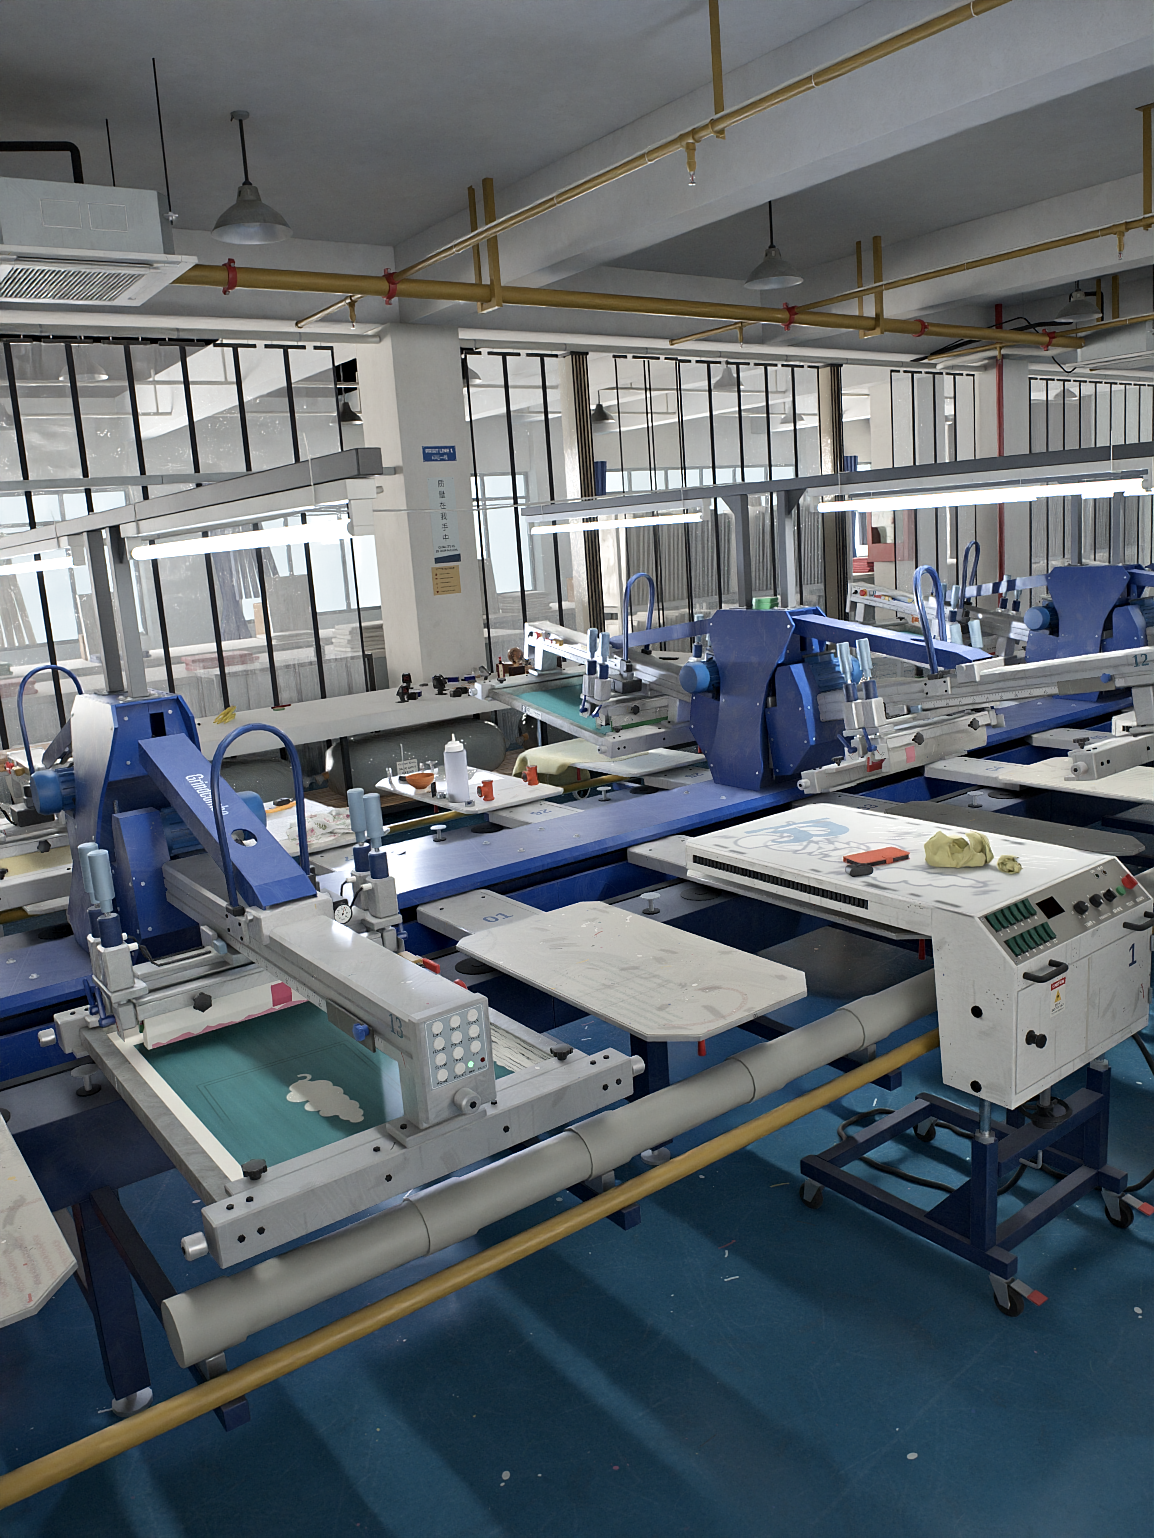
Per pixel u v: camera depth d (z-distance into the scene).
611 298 7.779
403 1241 1.910
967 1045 2.527
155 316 7.603
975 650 3.605
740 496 4.244
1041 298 12.459
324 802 7.917
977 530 13.543
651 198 6.228
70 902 3.016
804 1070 2.477
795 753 4.091
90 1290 2.449
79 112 5.471
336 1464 2.324
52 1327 2.809
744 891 3.136
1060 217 8.288
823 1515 2.114
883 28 4.881
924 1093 3.377
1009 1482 2.150
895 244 9.469
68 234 4.824
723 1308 2.726
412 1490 2.245
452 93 5.655
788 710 4.082
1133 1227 2.896
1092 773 2.910
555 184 6.865
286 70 5.212
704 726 4.459
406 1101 1.821
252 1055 2.305
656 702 4.861
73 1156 2.296
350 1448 2.365
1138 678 3.094
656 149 4.817
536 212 5.561
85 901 2.888
